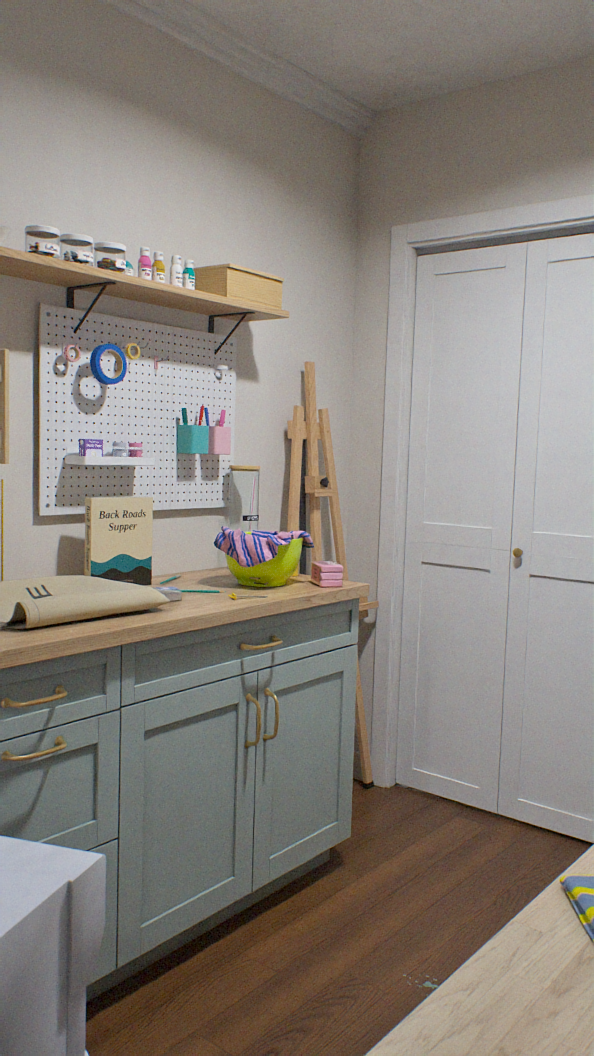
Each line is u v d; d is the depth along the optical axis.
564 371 2.989
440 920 2.503
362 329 3.435
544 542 3.056
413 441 3.361
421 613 3.388
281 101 3.023
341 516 3.496
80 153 2.403
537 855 2.929
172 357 2.694
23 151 2.268
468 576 3.254
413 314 3.329
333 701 2.665
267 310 2.744
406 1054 0.826
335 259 3.331
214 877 2.304
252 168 2.937
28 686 1.805
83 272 2.195
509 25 2.652
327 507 3.418
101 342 2.486
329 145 3.248
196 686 2.197
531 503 3.078
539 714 3.109
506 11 2.570
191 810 2.215
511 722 3.169
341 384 3.425
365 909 2.549
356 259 3.436
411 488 3.377
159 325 2.643
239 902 2.507
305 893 2.630
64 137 2.360
